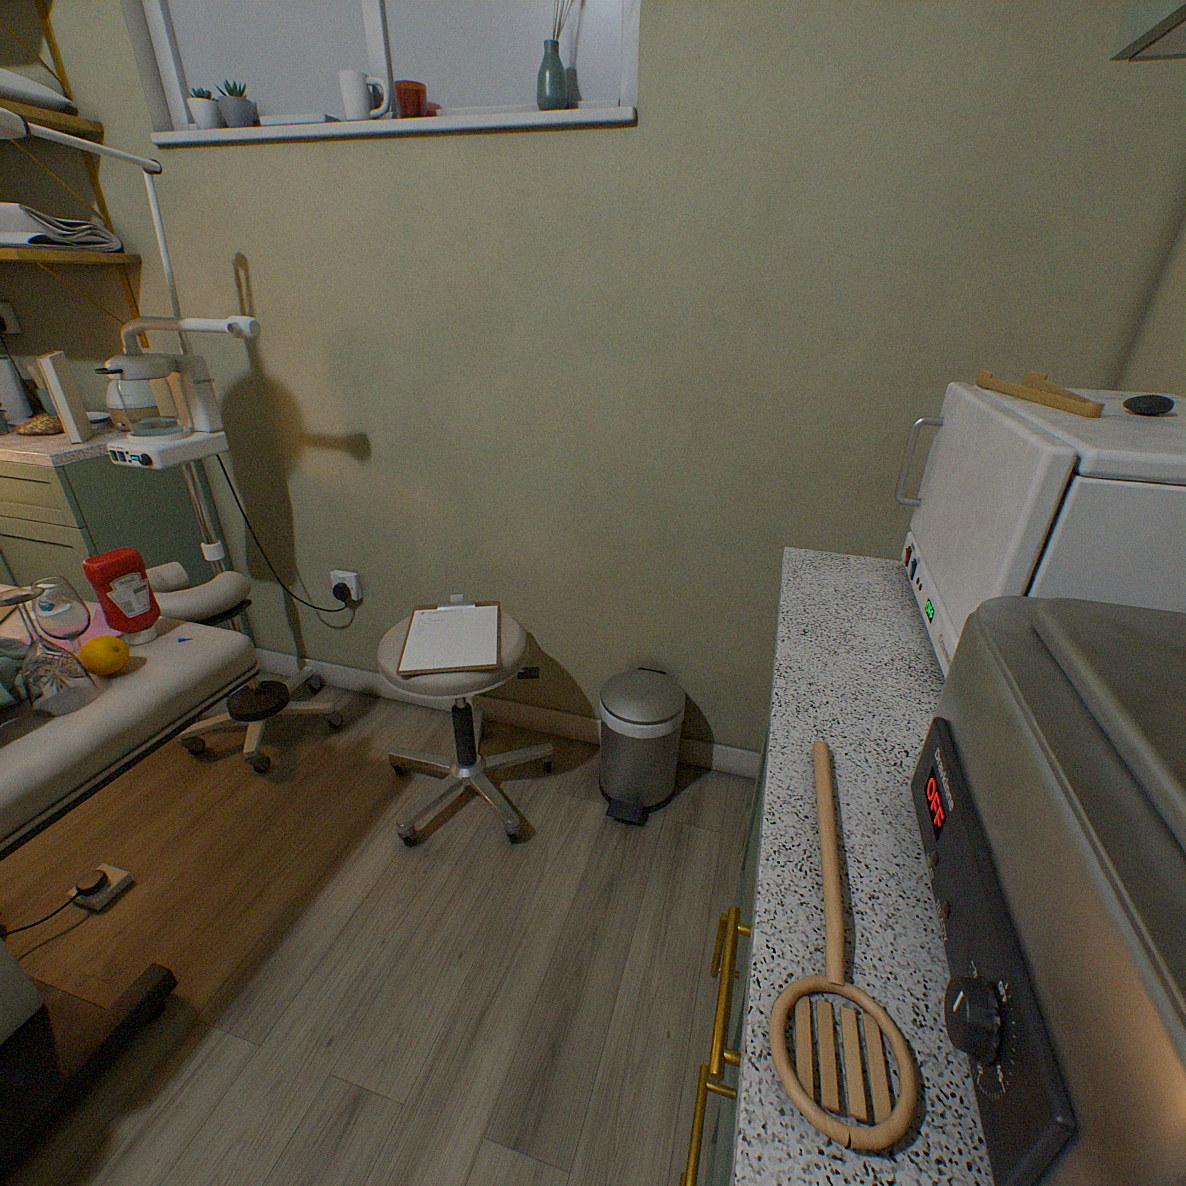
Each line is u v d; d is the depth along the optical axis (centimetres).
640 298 130.1
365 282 146.4
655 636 166.8
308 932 133.1
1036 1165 25.3
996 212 107.1
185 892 141.2
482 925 135.2
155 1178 96.4
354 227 141.3
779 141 111.5
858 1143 30.4
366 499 174.9
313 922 135.2
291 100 140.6
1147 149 98.3
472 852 152.5
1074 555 53.0
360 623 197.7
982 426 67.1
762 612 154.3
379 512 175.6
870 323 119.9
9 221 142.6
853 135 108.1
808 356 125.7
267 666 219.0
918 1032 36.3
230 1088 107.3
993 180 105.4
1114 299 107.6
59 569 167.4
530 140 123.1
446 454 160.7
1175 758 28.0
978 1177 30.4
